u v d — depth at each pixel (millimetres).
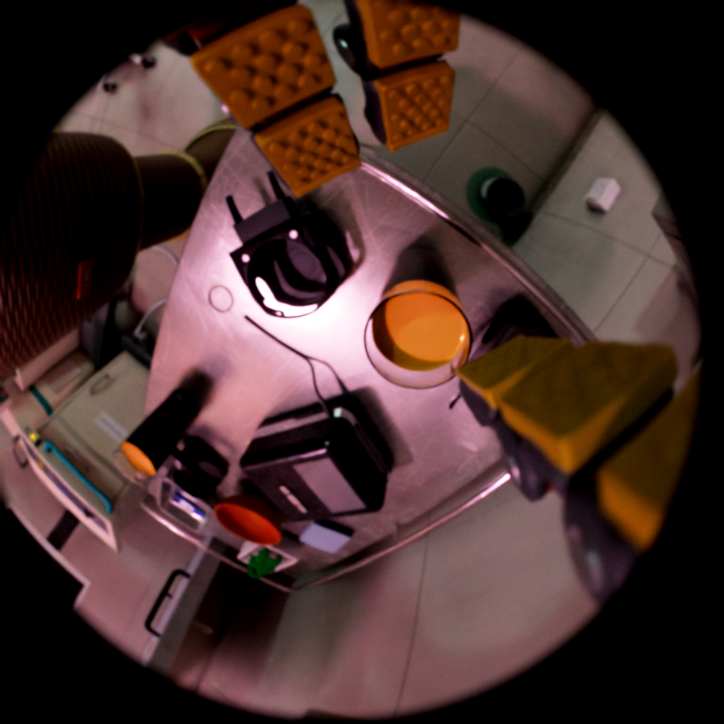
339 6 648
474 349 305
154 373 448
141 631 874
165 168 551
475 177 915
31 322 280
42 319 301
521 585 277
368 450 387
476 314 307
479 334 310
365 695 299
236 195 300
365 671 355
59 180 249
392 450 412
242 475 511
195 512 628
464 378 64
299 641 588
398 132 65
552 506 321
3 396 761
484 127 822
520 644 205
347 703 303
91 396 1127
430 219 275
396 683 287
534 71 635
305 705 354
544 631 194
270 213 260
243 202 302
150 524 1349
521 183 885
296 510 397
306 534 534
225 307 366
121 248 417
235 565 637
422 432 389
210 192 303
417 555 509
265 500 533
